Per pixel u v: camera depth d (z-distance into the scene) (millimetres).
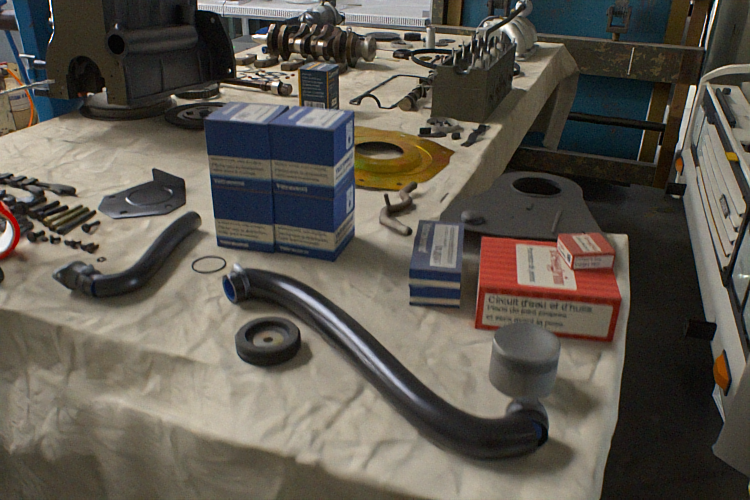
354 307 973
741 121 1908
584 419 768
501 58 1851
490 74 1751
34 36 1681
